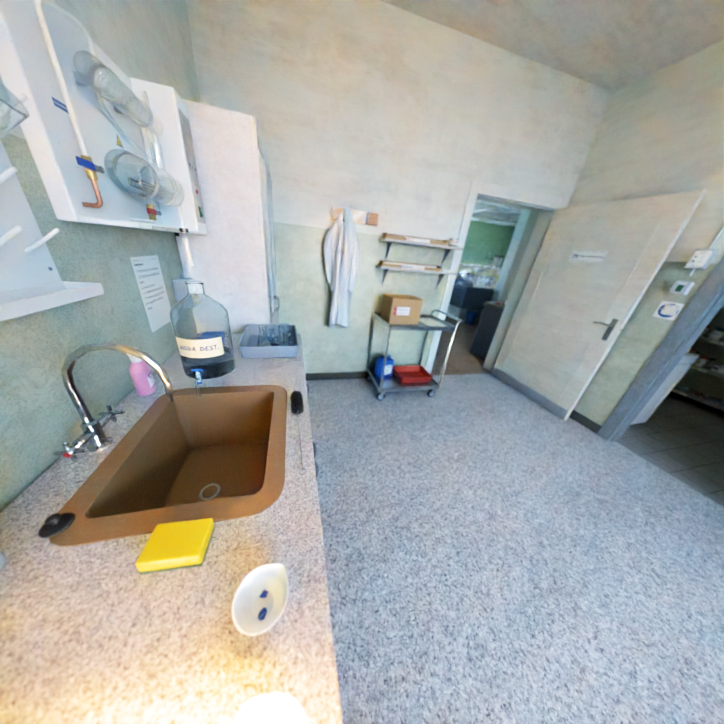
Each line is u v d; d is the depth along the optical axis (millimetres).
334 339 2660
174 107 891
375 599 1092
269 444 693
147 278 991
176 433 857
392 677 895
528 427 2385
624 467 2005
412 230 2337
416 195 2207
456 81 1908
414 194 2200
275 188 1940
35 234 551
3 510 479
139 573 411
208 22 1493
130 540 453
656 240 1867
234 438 996
